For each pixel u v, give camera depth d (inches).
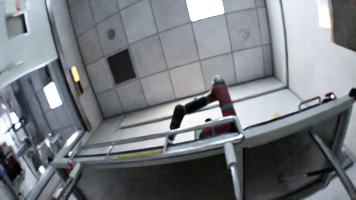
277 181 26.98
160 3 92.70
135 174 28.61
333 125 20.85
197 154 23.00
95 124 117.24
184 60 106.39
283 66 81.15
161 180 28.47
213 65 105.88
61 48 83.77
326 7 31.66
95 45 106.30
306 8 46.14
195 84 112.28
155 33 100.75
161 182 28.72
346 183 9.79
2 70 37.96
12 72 45.77
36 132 150.27
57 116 138.81
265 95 85.45
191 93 115.15
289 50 72.08
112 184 31.21
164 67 109.44
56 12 81.48
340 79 35.44
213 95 53.33
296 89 72.65
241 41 97.52
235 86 107.89
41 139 152.28
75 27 101.04
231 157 17.65
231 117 24.86
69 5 93.70
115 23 99.30
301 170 25.62
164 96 117.91
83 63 112.35
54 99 130.19
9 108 152.57
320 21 37.41
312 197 29.92
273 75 103.50
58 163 29.49
